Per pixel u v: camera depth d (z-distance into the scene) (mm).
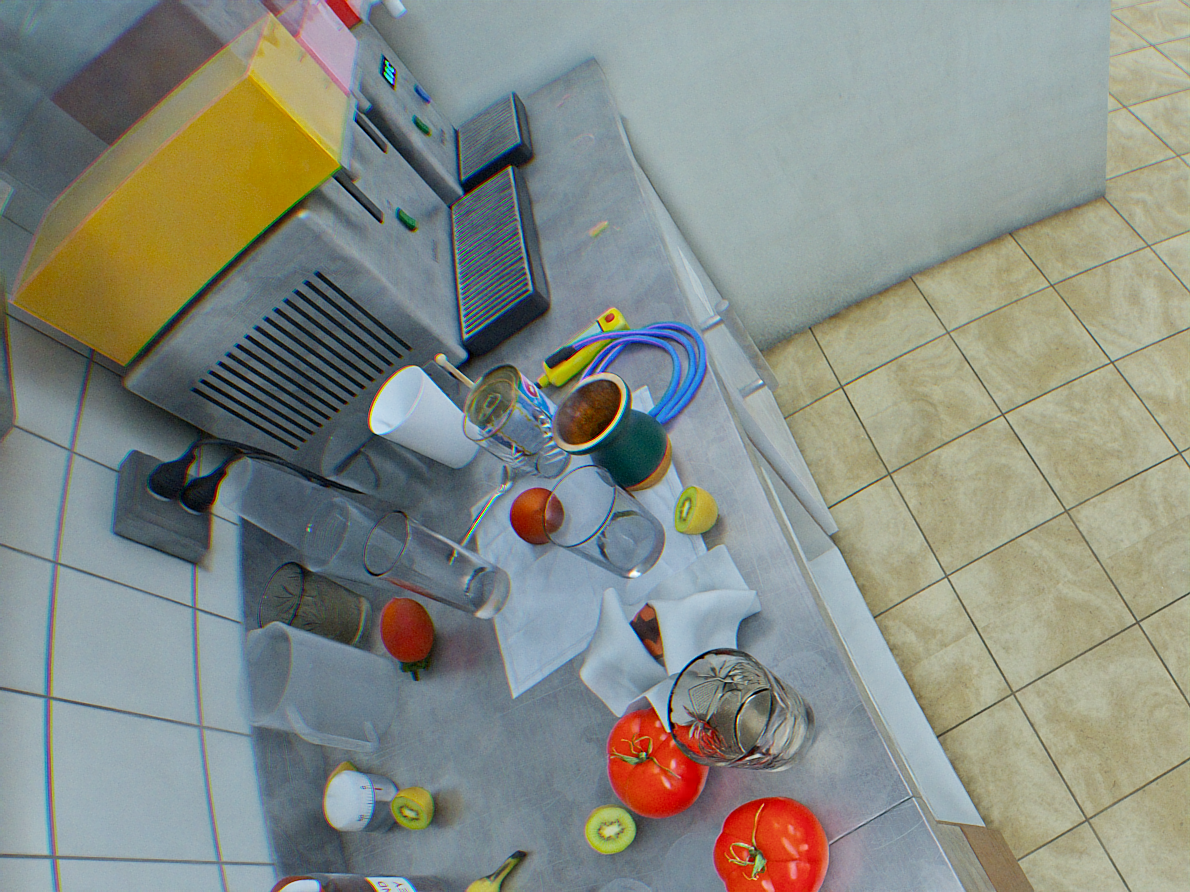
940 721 1495
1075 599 1551
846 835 565
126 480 377
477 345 655
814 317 1691
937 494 1603
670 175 1112
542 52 757
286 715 538
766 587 609
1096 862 1437
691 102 1000
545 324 682
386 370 587
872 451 1628
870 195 1435
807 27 985
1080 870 1434
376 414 542
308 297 456
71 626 312
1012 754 1482
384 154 552
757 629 601
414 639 554
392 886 473
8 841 224
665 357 665
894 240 1600
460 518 629
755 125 1120
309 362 507
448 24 625
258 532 564
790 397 1664
